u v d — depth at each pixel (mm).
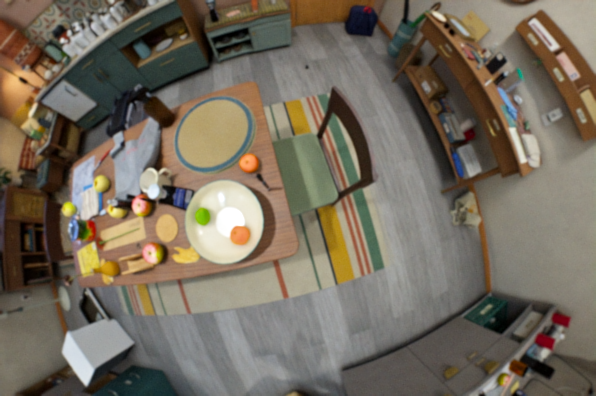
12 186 700
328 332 1202
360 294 1255
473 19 685
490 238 1195
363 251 1308
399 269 1284
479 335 763
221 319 1214
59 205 664
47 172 1056
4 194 620
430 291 1244
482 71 712
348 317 1223
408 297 1242
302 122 1483
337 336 1195
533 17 316
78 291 1172
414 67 1370
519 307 764
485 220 1245
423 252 1304
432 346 944
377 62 1629
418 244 1316
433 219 1350
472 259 1281
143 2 763
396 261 1296
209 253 541
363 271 1282
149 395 761
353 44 1674
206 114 671
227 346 1170
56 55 617
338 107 700
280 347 1178
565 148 430
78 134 1335
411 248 1312
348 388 859
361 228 1338
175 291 1240
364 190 1387
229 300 1240
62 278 1162
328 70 1593
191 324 1197
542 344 367
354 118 636
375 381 847
